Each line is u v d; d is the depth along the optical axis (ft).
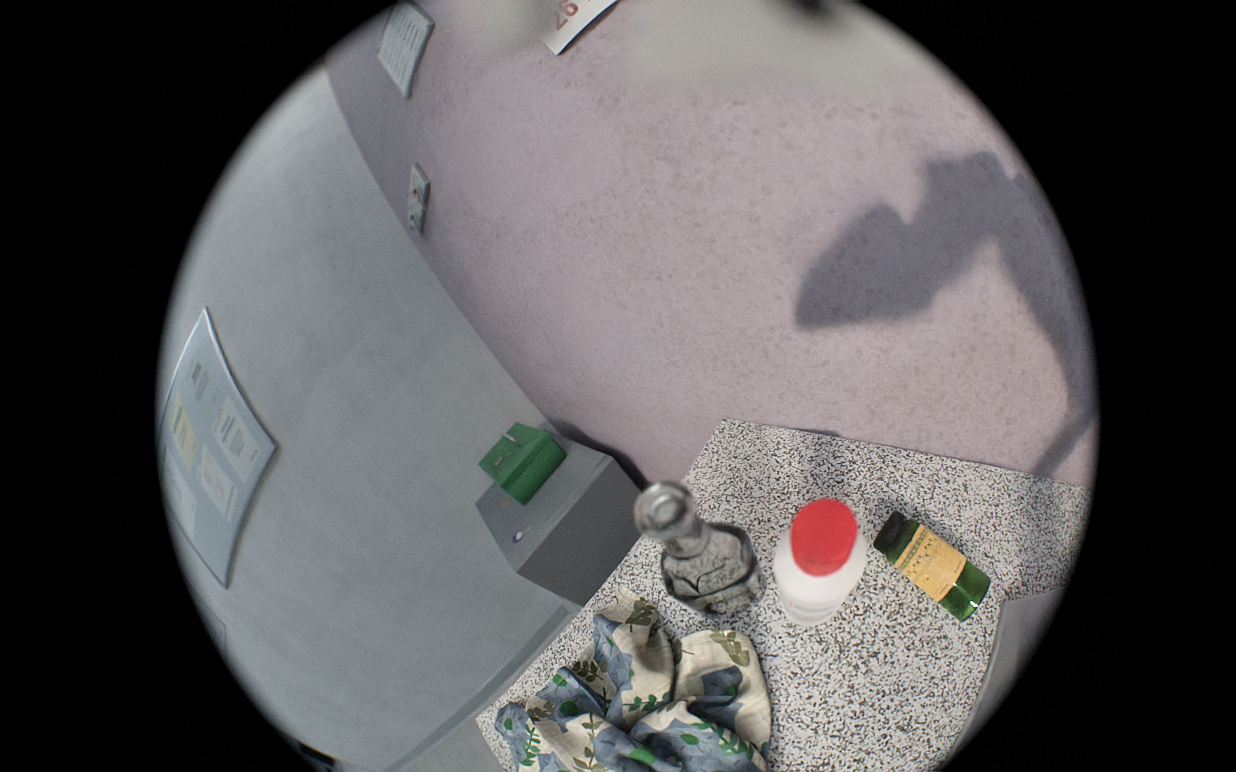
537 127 0.549
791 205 0.417
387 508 2.043
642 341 1.079
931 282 0.304
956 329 0.307
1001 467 0.305
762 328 0.700
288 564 1.179
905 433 0.559
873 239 0.348
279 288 1.029
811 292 0.533
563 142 0.567
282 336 1.169
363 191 1.349
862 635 0.351
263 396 1.083
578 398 1.967
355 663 1.485
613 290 0.961
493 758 1.749
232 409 0.769
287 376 1.270
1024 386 0.184
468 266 1.535
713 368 0.941
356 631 1.625
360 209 1.403
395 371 2.017
